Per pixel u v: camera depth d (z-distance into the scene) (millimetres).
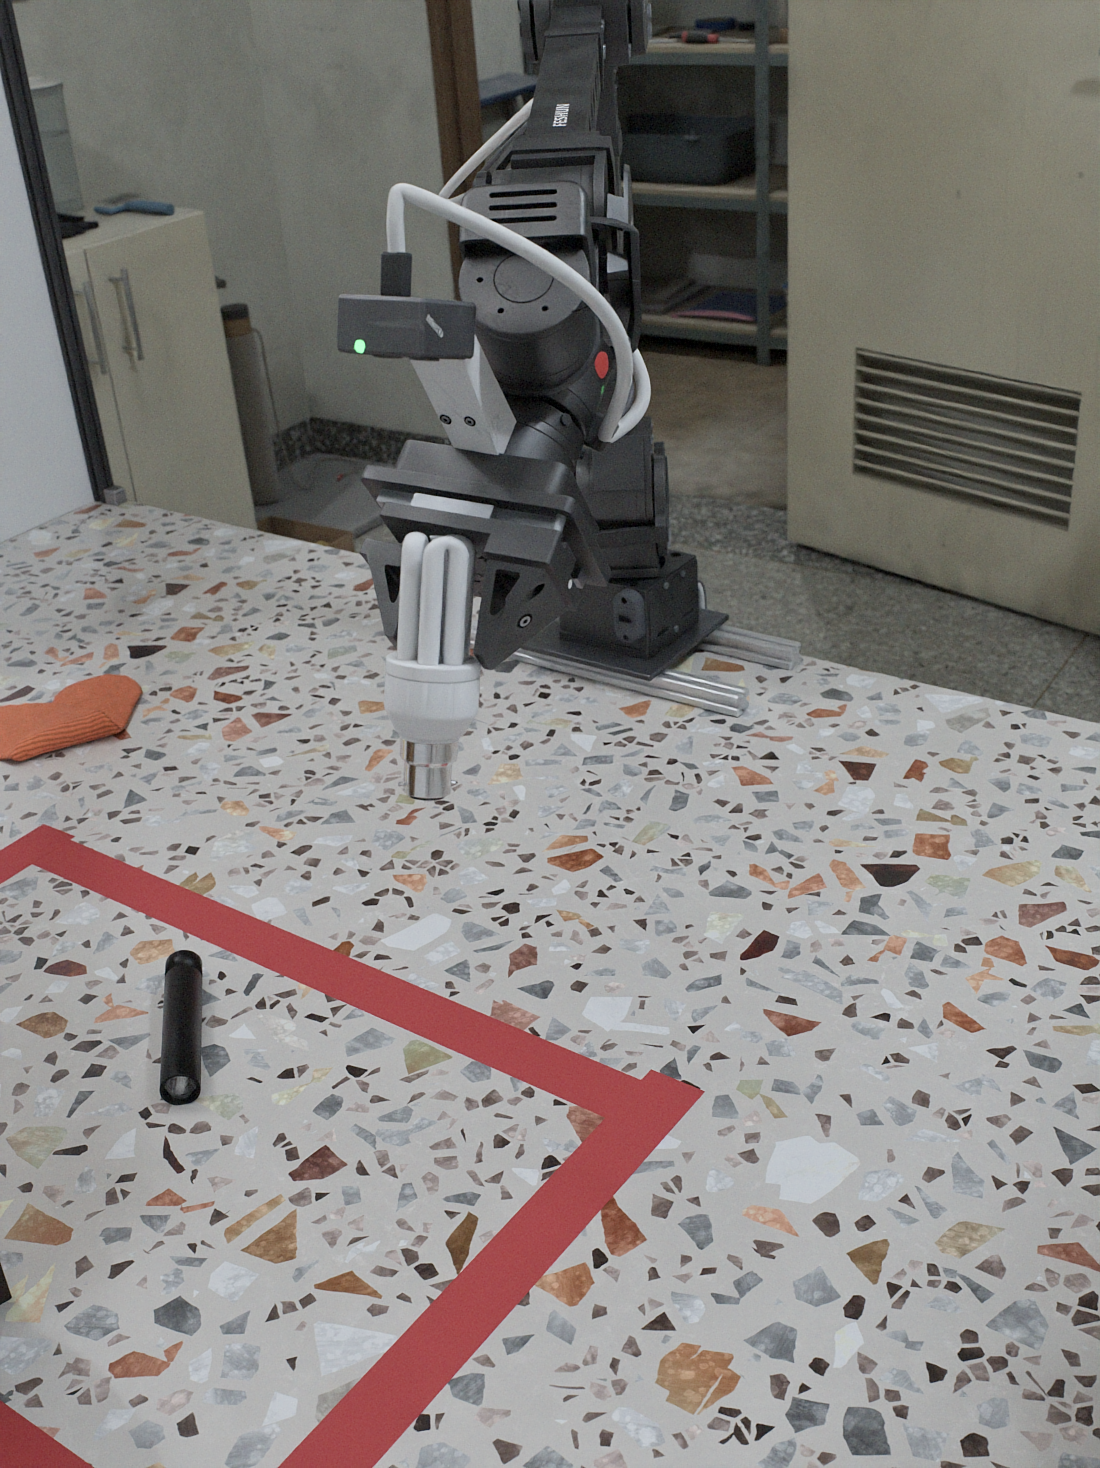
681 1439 775
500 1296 857
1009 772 1275
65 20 3263
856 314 3103
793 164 3076
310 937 1149
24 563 1794
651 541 1382
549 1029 1044
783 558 3419
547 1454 773
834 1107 964
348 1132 974
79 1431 802
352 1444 785
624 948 1113
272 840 1263
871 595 3233
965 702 1377
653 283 4931
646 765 1323
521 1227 898
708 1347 820
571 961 1104
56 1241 913
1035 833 1199
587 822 1254
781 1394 793
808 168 3054
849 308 3110
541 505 706
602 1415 790
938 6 2732
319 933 1152
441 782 733
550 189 706
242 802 1316
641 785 1296
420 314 641
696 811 1257
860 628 3109
